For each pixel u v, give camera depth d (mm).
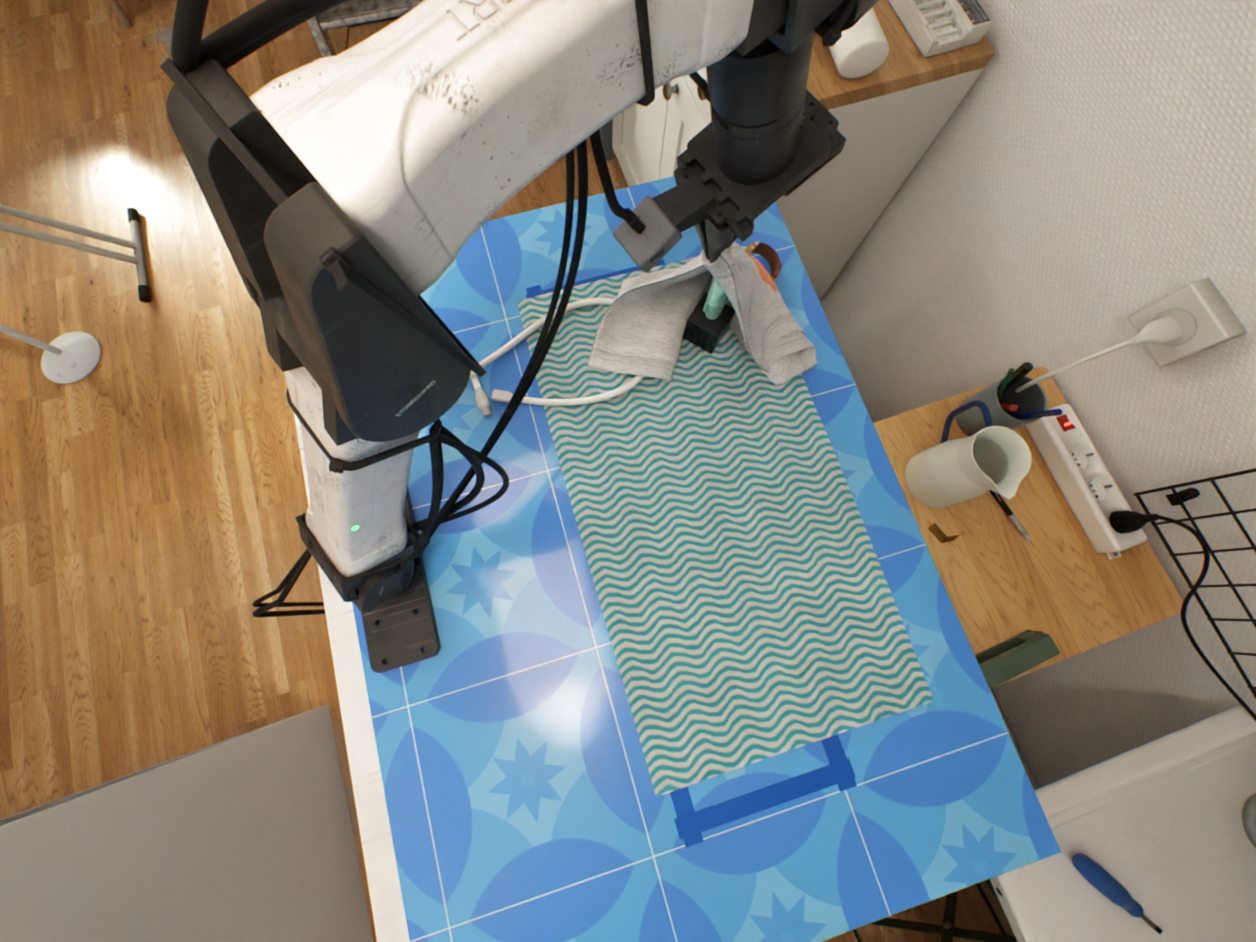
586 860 493
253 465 1504
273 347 251
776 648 542
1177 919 683
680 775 511
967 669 540
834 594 556
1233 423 685
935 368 1161
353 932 1168
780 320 601
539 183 1755
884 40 745
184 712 1343
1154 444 783
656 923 482
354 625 546
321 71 168
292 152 180
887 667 538
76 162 1752
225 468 1501
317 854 1135
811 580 559
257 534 1456
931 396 1200
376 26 1914
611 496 579
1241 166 603
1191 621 812
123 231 1689
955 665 541
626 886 489
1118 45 676
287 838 1065
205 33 1896
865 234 1214
